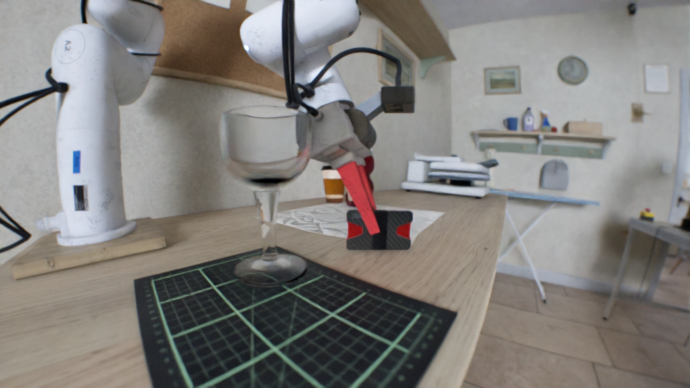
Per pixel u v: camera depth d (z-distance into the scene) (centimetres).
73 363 6.8
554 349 95.4
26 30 16.1
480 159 210.7
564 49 136.3
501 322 130.2
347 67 88.2
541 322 122.1
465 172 86.9
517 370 88.1
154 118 40.3
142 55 26.9
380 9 92.1
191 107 46.6
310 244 31.7
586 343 92.0
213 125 52.1
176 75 40.6
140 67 26.9
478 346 111.4
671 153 92.6
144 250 23.8
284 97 66.0
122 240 22.7
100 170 21.3
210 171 53.6
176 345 10.3
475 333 13.1
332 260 26.2
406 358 11.1
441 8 168.7
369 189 30.7
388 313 15.5
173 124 44.1
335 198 69.7
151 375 7.8
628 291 122.7
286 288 18.7
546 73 153.1
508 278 193.7
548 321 121.5
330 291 18.6
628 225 121.3
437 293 18.7
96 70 17.7
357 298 17.6
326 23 20.1
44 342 7.1
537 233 181.7
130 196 38.8
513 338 112.7
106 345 8.9
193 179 50.3
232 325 13.1
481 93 198.0
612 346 82.5
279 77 63.5
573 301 138.1
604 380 64.5
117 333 10.1
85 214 20.0
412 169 122.4
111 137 22.4
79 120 17.8
